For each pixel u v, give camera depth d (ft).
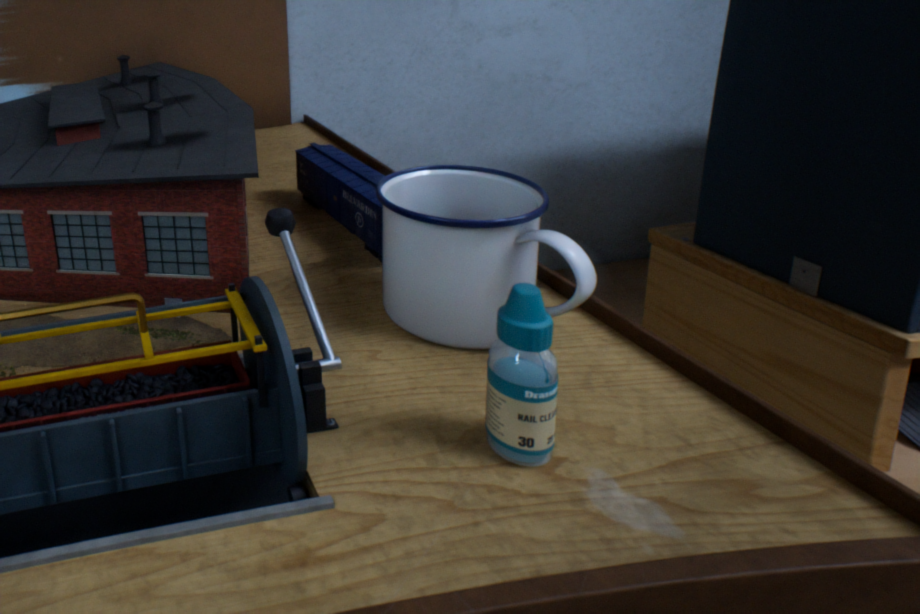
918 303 1.793
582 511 0.856
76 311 1.443
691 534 0.821
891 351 1.835
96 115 1.653
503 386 0.907
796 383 2.065
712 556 0.761
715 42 2.873
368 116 2.766
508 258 1.120
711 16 2.838
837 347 1.946
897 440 2.050
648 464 0.918
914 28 1.712
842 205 1.896
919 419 2.064
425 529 0.847
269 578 0.803
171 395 0.955
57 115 1.698
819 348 1.989
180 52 2.560
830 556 0.761
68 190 1.392
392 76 2.732
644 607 0.739
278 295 1.424
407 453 0.967
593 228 3.053
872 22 1.782
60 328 1.028
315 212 1.827
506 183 1.277
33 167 1.484
